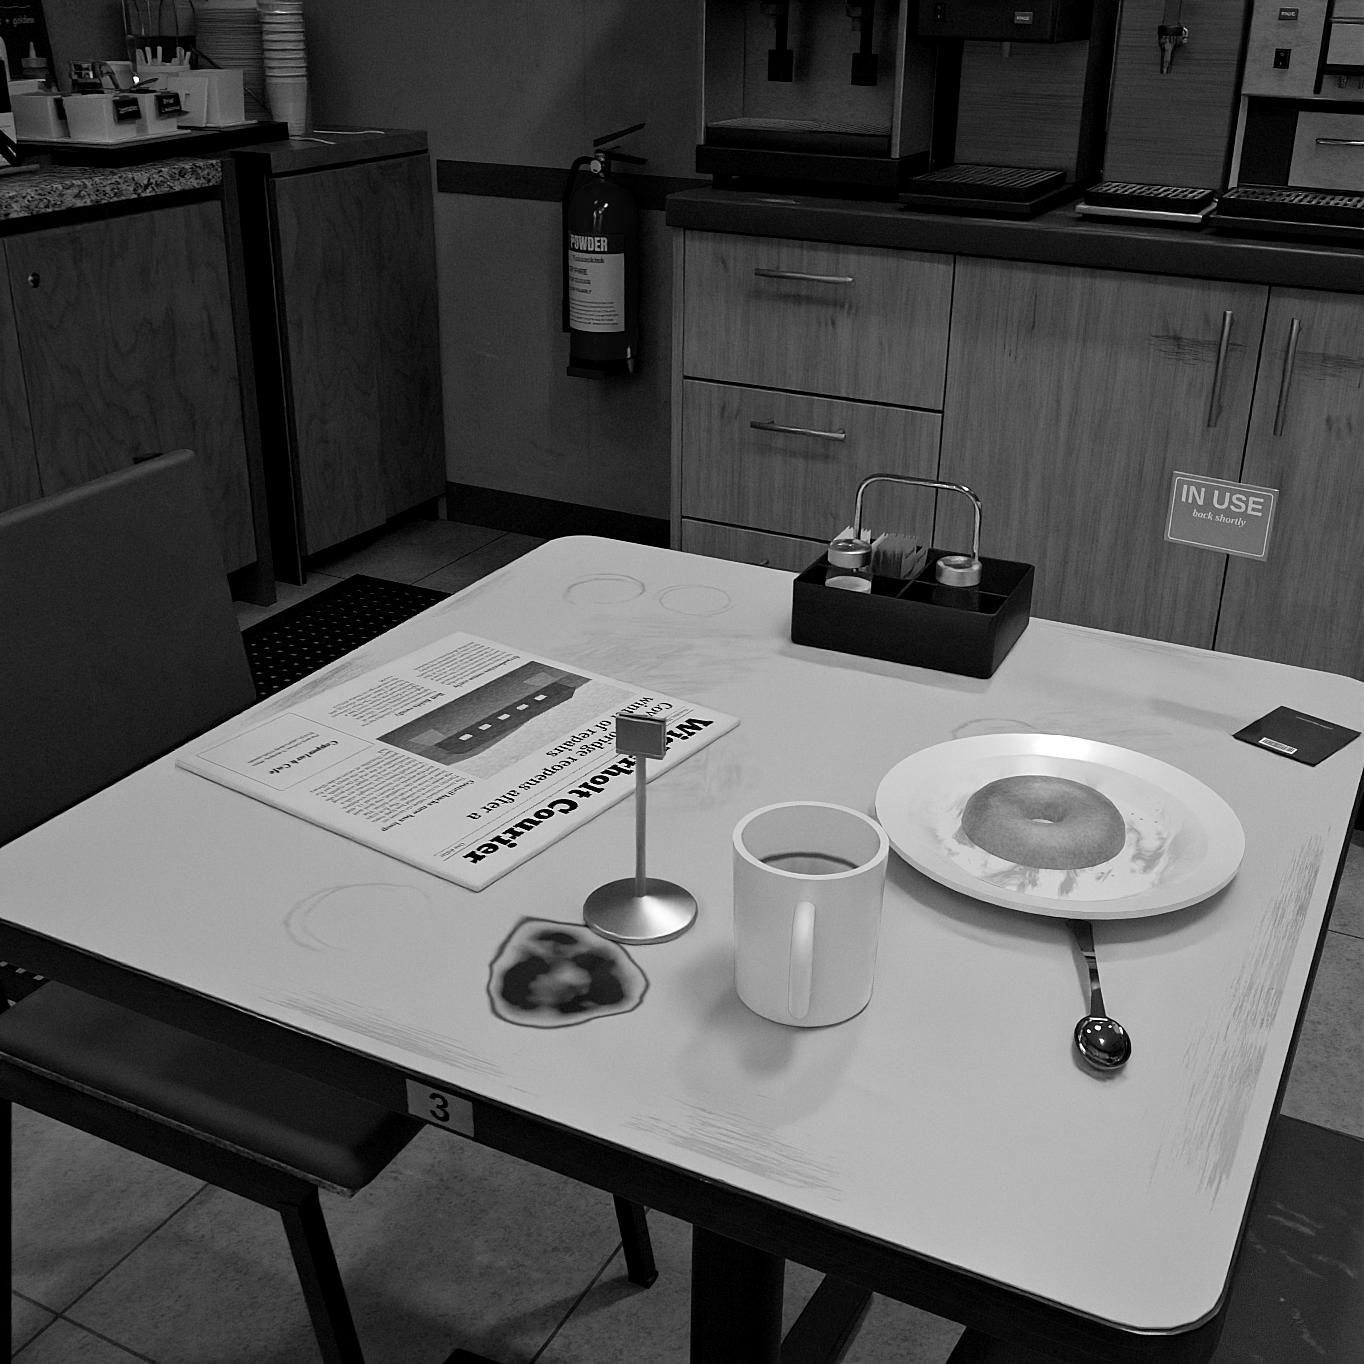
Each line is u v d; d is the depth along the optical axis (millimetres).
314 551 3470
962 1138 769
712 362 2716
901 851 974
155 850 1005
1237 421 2355
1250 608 2448
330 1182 1200
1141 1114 786
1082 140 2590
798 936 788
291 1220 1187
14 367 2687
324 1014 853
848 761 1129
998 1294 686
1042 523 2552
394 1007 859
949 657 1265
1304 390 2297
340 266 3344
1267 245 2239
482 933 925
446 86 3481
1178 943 924
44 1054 1299
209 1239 1719
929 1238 708
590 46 3294
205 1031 877
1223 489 1200
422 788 1072
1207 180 2447
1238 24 2348
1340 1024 2094
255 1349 1583
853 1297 1609
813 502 2725
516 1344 1595
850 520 2706
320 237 3274
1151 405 2405
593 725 1163
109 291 2838
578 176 3411
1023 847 993
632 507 3658
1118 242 2319
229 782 1078
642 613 1378
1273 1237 1114
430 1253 1706
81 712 1383
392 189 3462
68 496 1367
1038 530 2559
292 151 3167
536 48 3351
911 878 987
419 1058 820
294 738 1138
